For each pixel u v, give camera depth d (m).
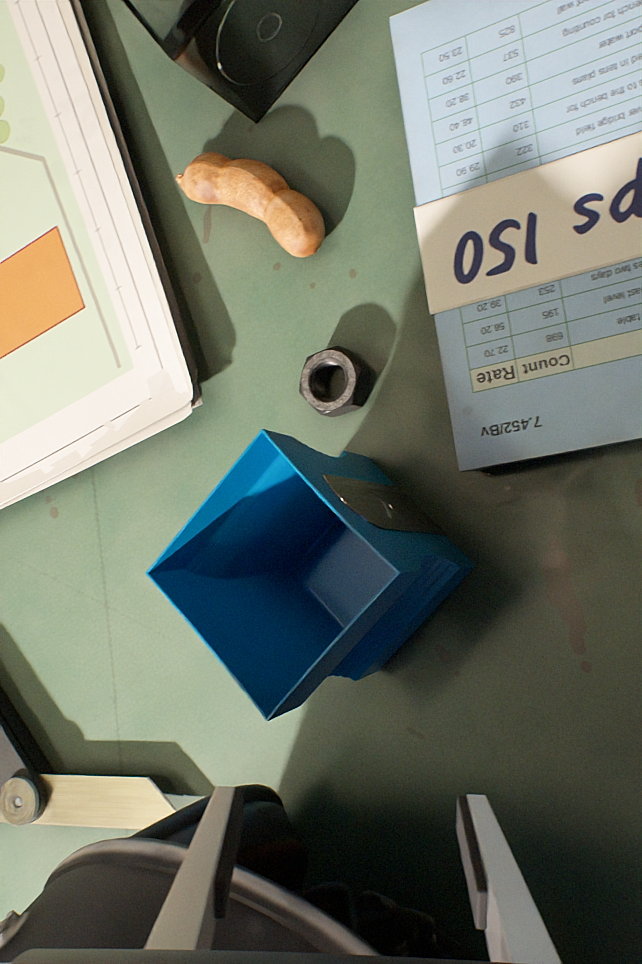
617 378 0.407
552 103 0.423
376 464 0.481
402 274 0.479
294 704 0.393
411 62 0.451
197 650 0.522
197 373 0.529
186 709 0.524
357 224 0.491
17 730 0.562
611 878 0.428
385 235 0.484
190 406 0.509
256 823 0.426
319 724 0.490
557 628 0.440
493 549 0.454
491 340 0.430
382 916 0.455
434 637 0.465
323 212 0.499
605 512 0.433
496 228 0.431
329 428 0.493
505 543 0.452
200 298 0.530
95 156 0.547
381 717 0.475
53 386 0.556
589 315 0.413
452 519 0.463
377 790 0.475
